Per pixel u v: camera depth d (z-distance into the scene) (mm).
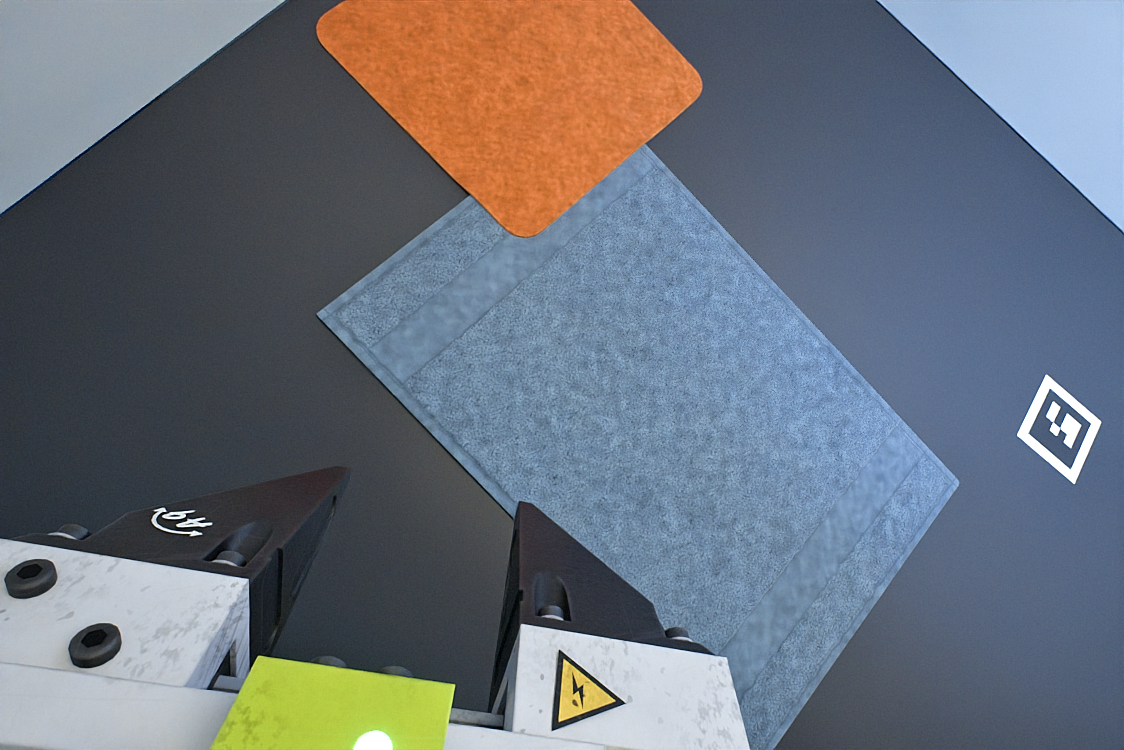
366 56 456
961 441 524
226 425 391
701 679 110
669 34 528
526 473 426
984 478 522
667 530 443
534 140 472
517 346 441
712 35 539
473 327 436
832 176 542
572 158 477
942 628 487
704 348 477
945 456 517
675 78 518
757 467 469
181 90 422
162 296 395
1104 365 578
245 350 401
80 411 373
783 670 445
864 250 536
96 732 78
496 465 423
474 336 435
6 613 88
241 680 103
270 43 443
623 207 482
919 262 548
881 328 525
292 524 129
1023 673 497
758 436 474
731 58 539
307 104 441
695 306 482
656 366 464
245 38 439
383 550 399
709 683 110
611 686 104
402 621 394
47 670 82
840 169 546
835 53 569
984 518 515
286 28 448
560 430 438
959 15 558
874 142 561
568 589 130
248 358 401
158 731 80
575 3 508
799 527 468
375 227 437
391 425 415
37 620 89
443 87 466
